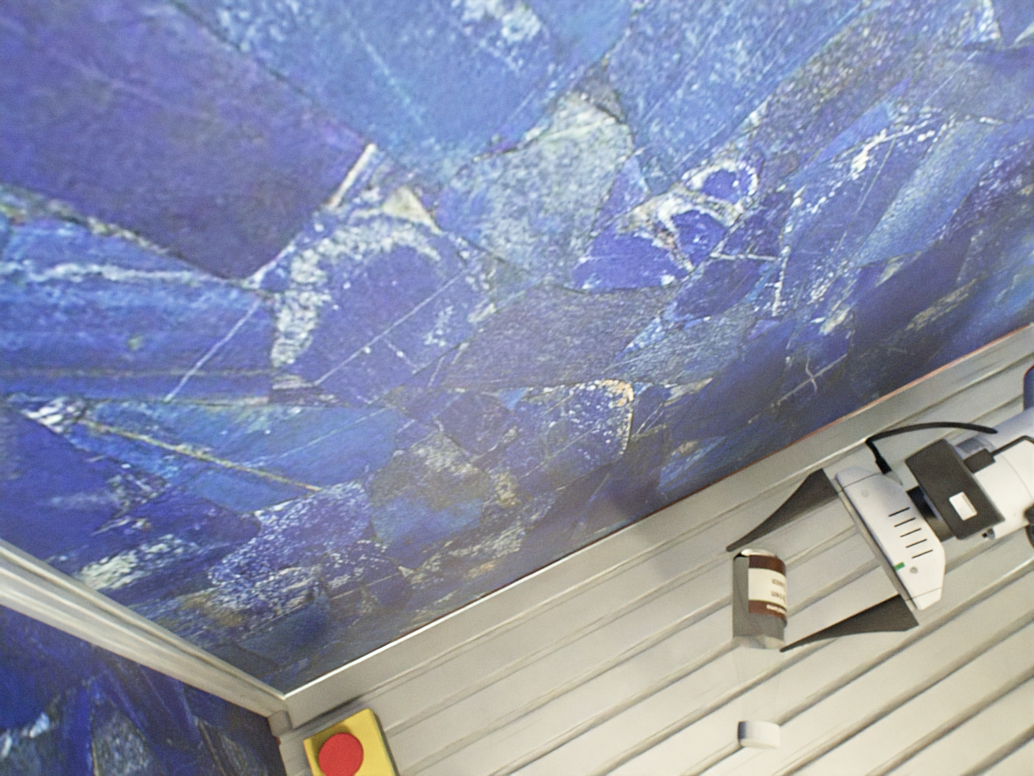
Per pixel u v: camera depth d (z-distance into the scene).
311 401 0.379
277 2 0.216
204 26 0.211
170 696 0.513
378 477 0.477
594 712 0.730
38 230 0.236
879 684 0.740
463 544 0.645
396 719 0.728
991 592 0.802
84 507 0.360
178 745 0.491
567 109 0.303
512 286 0.382
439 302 0.364
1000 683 0.739
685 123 0.343
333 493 0.466
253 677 0.662
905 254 0.593
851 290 0.600
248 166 0.255
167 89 0.221
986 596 0.799
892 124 0.428
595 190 0.352
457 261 0.346
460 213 0.322
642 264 0.423
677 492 0.831
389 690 0.744
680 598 0.791
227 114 0.236
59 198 0.231
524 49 0.269
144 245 0.260
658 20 0.287
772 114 0.368
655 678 0.747
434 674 0.752
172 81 0.219
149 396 0.321
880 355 0.782
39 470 0.325
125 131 0.225
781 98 0.361
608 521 0.794
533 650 0.764
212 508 0.415
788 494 0.856
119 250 0.257
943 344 0.867
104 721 0.410
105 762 0.392
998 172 0.551
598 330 0.459
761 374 0.657
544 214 0.349
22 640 0.364
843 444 0.891
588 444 0.598
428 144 0.284
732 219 0.429
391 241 0.316
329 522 0.495
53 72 0.202
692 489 0.850
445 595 0.735
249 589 0.519
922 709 0.727
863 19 0.342
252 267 0.291
